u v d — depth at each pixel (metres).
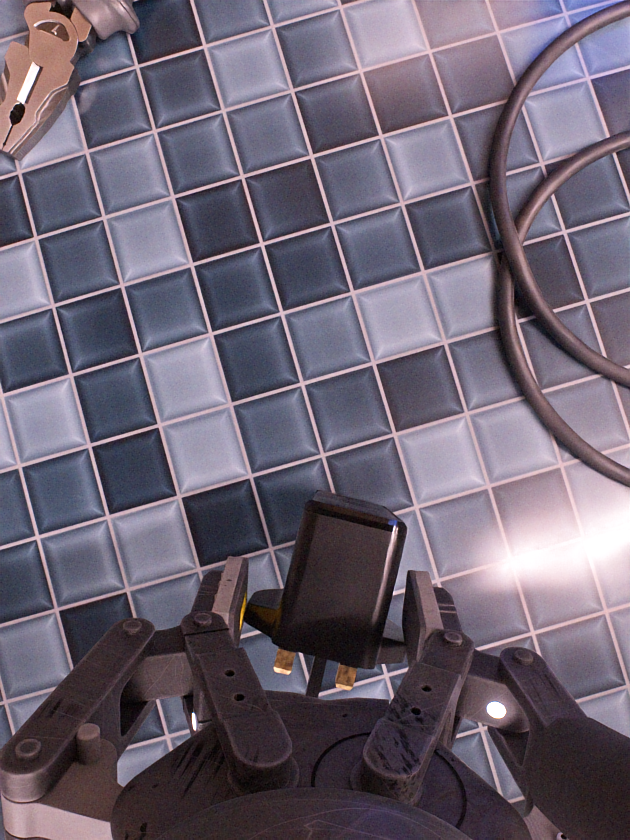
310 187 0.315
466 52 0.317
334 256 0.312
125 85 0.321
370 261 0.312
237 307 0.312
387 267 0.311
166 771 0.144
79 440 0.310
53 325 0.314
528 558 0.301
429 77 0.317
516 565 0.301
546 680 0.180
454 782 0.146
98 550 0.306
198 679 0.172
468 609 0.300
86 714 0.156
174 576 0.305
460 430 0.305
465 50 0.317
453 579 0.301
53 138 0.320
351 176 0.314
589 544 0.300
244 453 0.307
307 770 0.147
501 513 0.302
